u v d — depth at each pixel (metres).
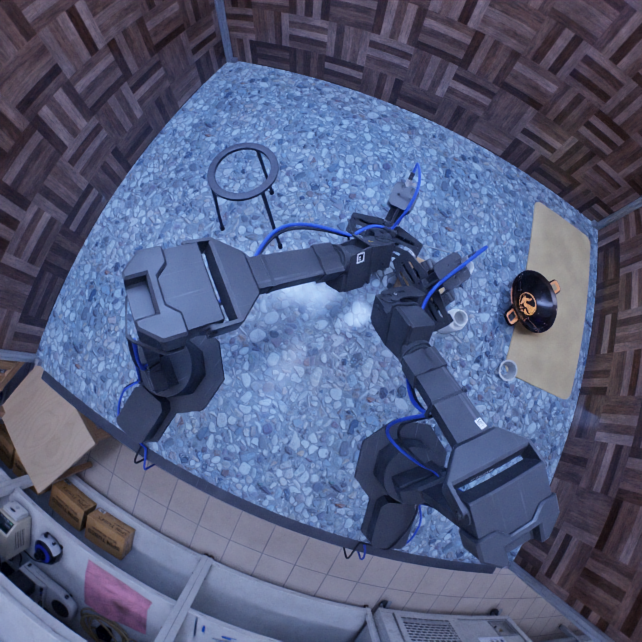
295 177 0.730
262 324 0.656
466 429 0.279
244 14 0.614
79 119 0.449
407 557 0.578
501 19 0.408
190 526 1.273
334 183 0.735
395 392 0.651
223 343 0.641
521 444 0.247
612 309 0.658
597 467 0.506
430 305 0.514
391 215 0.525
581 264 0.761
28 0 0.186
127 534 1.088
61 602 0.642
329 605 1.169
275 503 0.584
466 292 0.709
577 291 0.741
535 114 0.600
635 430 0.444
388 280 0.697
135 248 0.664
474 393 0.664
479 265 0.726
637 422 0.447
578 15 0.301
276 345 0.650
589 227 0.802
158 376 0.450
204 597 1.117
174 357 0.548
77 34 0.309
